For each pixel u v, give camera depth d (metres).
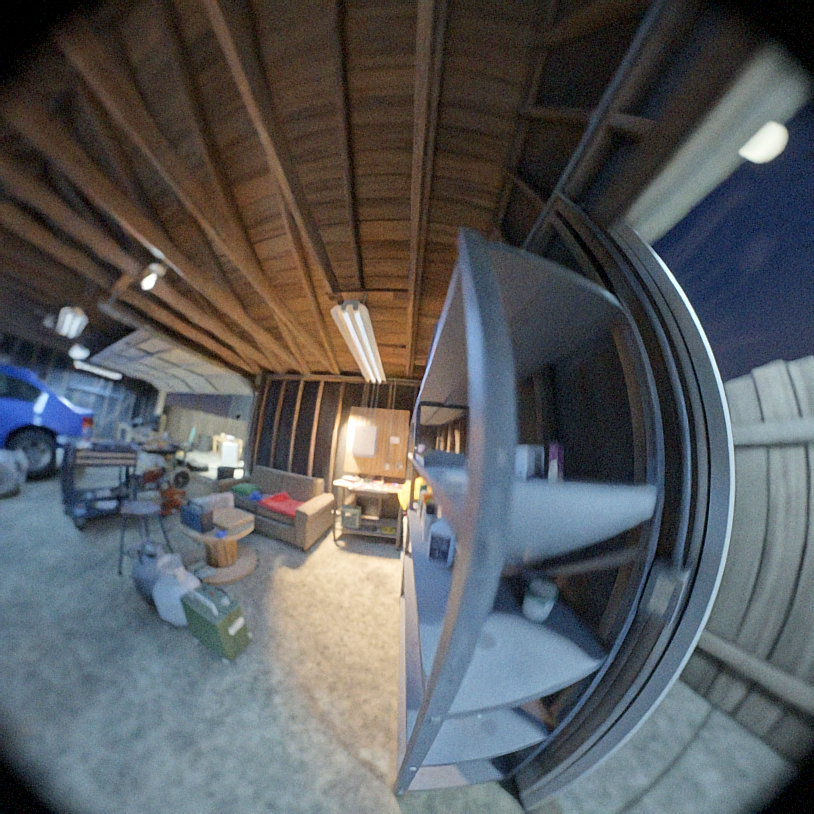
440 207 0.906
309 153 0.477
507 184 0.604
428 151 0.490
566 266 0.464
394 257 1.342
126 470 0.806
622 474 0.303
